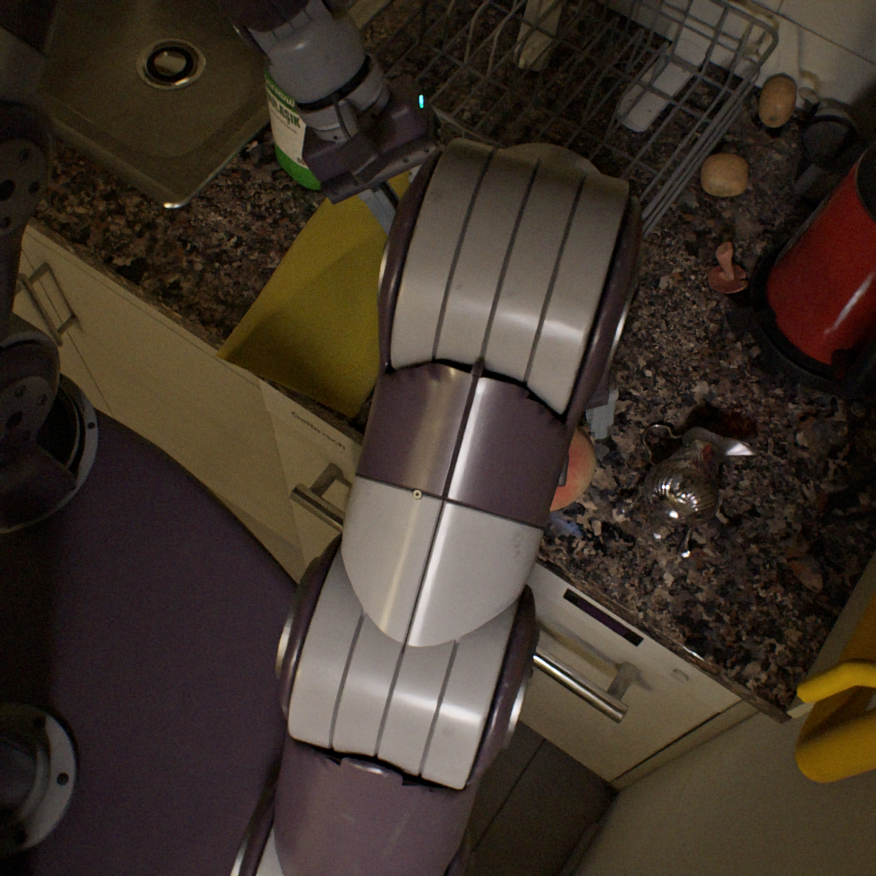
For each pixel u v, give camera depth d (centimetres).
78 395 75.4
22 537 71.0
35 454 66.6
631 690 123.0
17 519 69.8
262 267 109.1
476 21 124.4
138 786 64.8
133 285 108.1
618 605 96.1
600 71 122.0
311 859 46.7
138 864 63.0
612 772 159.9
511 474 39.1
